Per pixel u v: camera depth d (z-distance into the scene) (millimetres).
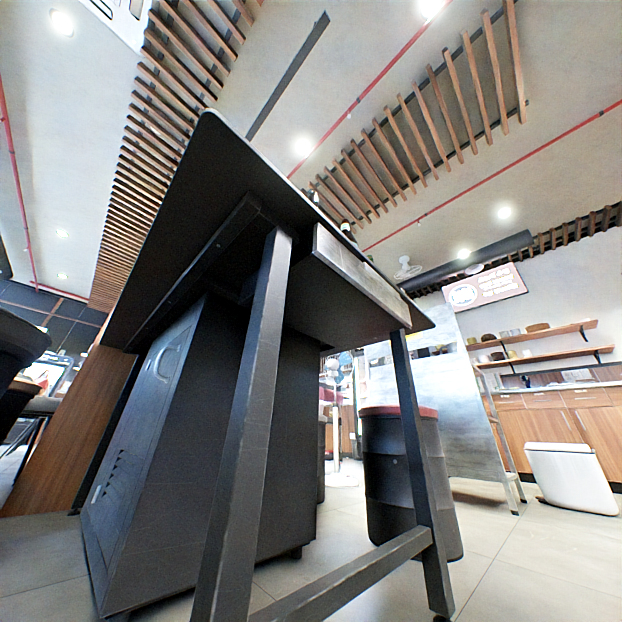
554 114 1910
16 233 3359
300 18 1526
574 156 2178
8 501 856
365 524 942
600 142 2071
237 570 210
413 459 559
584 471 1309
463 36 1501
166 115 2026
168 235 502
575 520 1124
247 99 1906
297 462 723
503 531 935
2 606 435
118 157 2261
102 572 431
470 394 1487
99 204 2864
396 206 2609
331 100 1890
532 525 1023
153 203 2721
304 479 721
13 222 3177
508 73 1711
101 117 2059
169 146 2194
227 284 644
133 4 1469
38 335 317
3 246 3383
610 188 2430
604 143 2076
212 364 627
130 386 1144
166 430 506
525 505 1368
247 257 554
